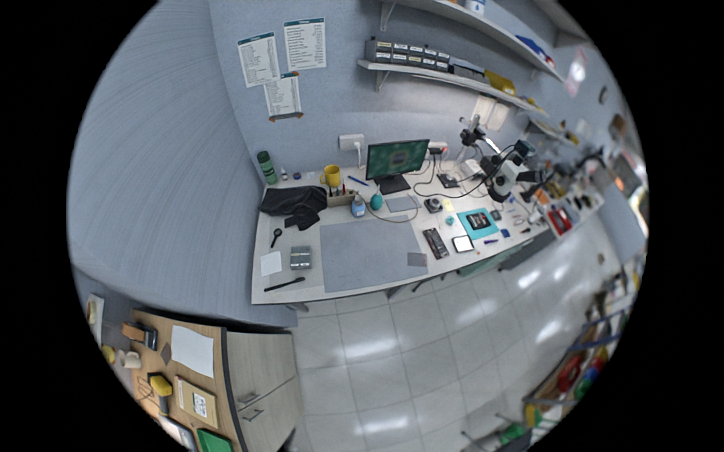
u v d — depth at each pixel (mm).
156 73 147
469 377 832
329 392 829
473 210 832
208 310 341
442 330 1109
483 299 1233
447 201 866
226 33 316
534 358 767
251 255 706
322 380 885
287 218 767
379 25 433
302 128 763
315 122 753
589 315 735
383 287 606
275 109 652
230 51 384
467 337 1049
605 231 1620
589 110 616
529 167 1161
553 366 616
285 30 390
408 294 1304
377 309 1234
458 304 1229
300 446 485
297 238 717
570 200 976
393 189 885
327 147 880
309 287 597
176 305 291
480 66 569
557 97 625
